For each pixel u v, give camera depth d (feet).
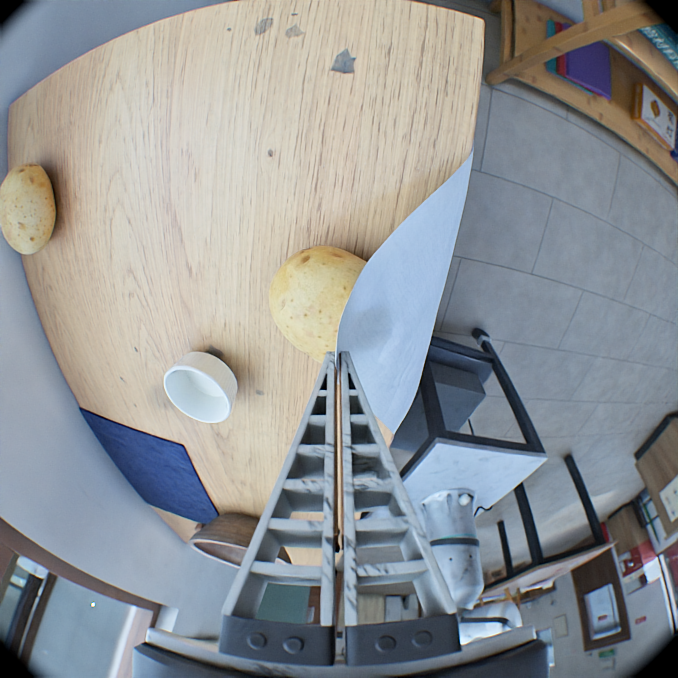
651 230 2.273
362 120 0.501
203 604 2.661
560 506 6.413
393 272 0.495
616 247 2.561
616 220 2.380
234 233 0.659
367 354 0.559
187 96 0.473
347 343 0.502
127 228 0.661
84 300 0.808
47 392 0.968
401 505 0.254
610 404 3.994
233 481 1.312
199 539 1.268
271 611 4.067
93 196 0.606
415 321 0.601
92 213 0.635
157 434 1.178
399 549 8.110
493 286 3.143
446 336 3.571
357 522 0.238
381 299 0.507
